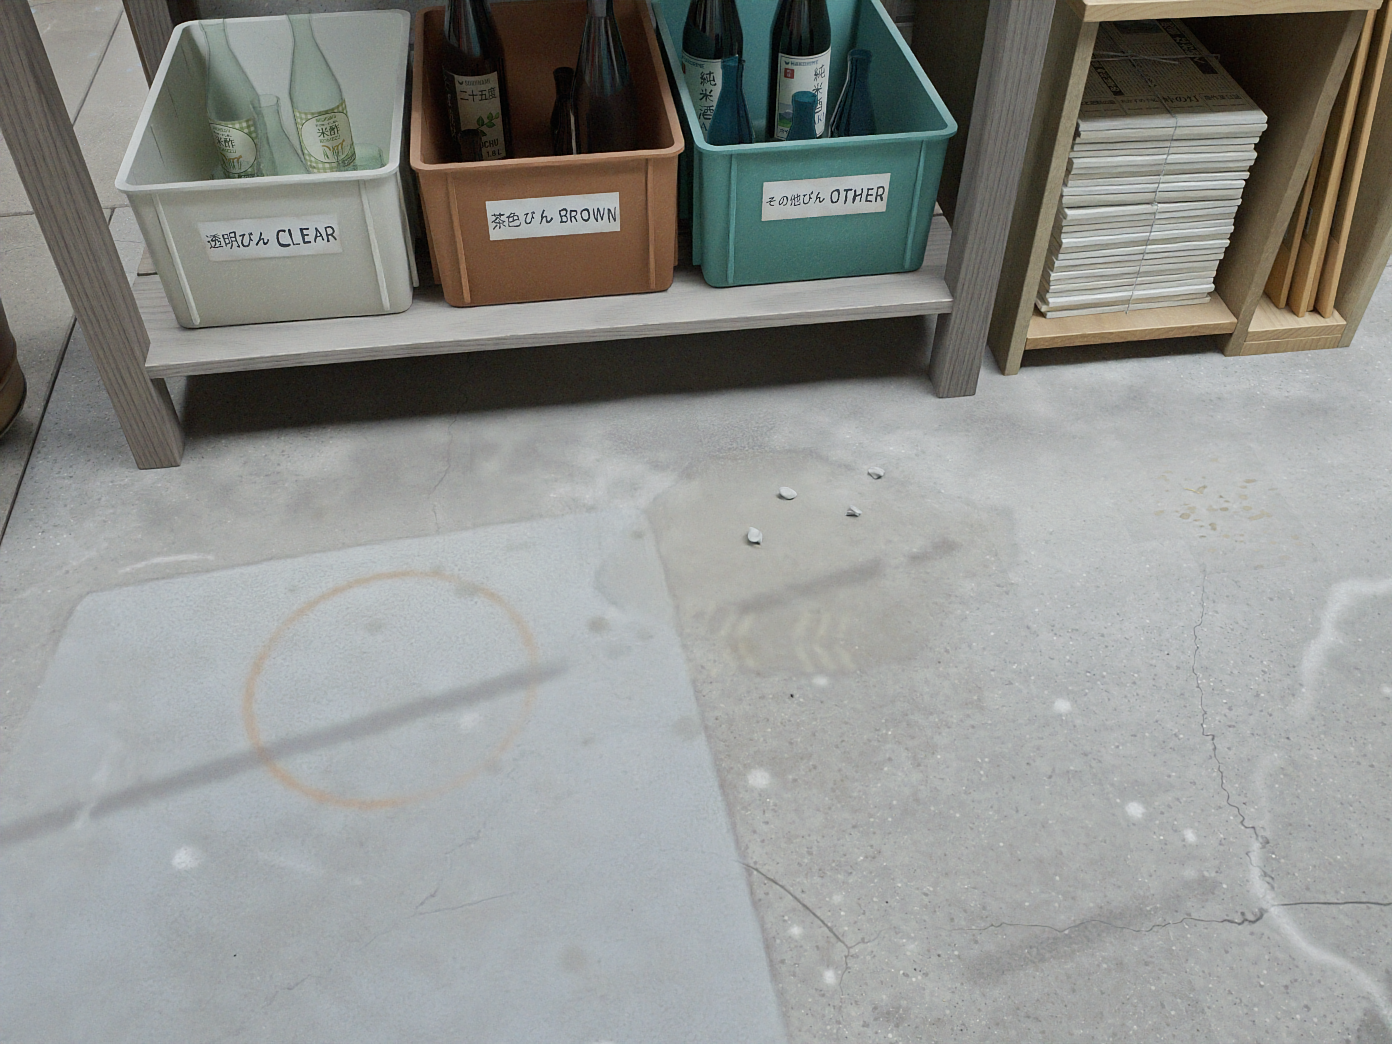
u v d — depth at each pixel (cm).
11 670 115.0
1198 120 129.1
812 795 106.3
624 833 103.6
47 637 117.8
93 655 116.3
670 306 132.6
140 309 131.9
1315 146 129.3
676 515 129.5
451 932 97.3
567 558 125.2
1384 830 103.9
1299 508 130.8
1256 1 115.9
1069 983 94.7
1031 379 145.5
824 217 130.0
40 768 107.6
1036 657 116.8
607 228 127.2
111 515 129.2
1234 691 114.1
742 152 122.3
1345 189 136.2
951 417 140.6
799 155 124.2
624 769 107.9
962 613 120.5
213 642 117.5
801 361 147.6
